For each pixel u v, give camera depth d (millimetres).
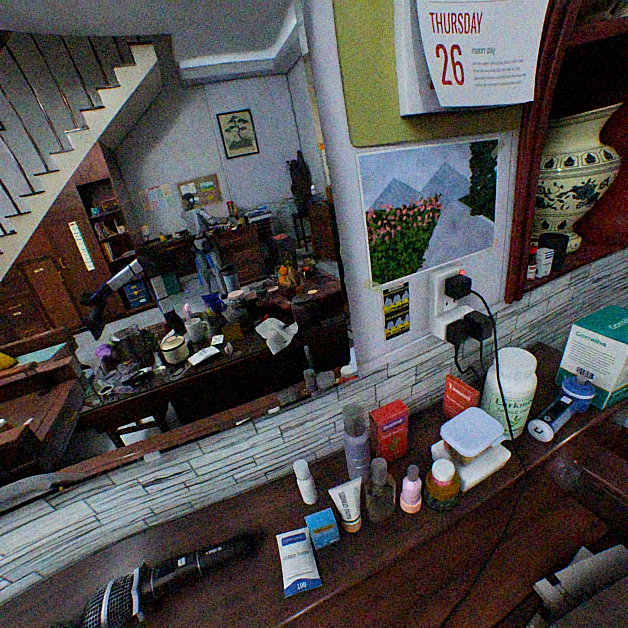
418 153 417
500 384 472
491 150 463
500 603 557
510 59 372
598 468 635
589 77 714
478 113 425
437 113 401
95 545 471
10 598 447
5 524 396
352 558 410
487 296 598
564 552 607
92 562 458
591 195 665
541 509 642
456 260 524
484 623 539
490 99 372
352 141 375
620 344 480
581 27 436
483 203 499
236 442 494
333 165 382
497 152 469
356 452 475
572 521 650
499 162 481
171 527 493
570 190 664
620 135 695
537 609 546
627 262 800
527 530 649
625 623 426
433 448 515
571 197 673
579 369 558
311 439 557
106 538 474
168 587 385
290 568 402
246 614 370
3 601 445
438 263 510
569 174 651
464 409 555
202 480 501
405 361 569
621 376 500
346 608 421
